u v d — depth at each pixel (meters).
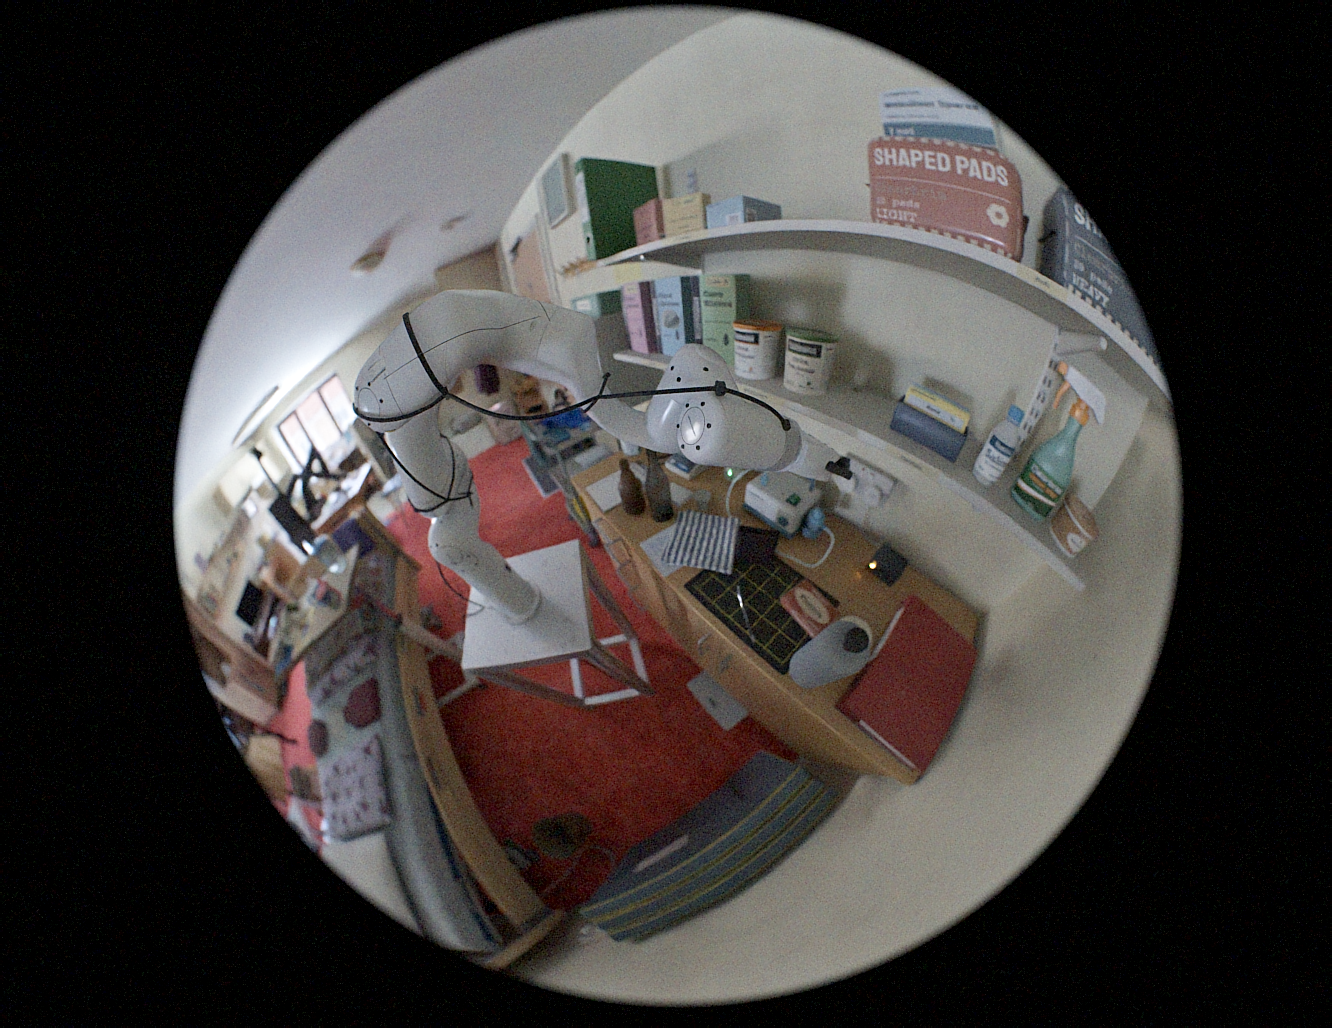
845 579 0.585
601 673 1.219
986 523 0.373
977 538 0.403
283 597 0.946
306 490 0.864
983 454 0.242
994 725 0.167
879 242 0.198
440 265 1.455
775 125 0.185
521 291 1.744
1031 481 0.186
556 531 1.944
